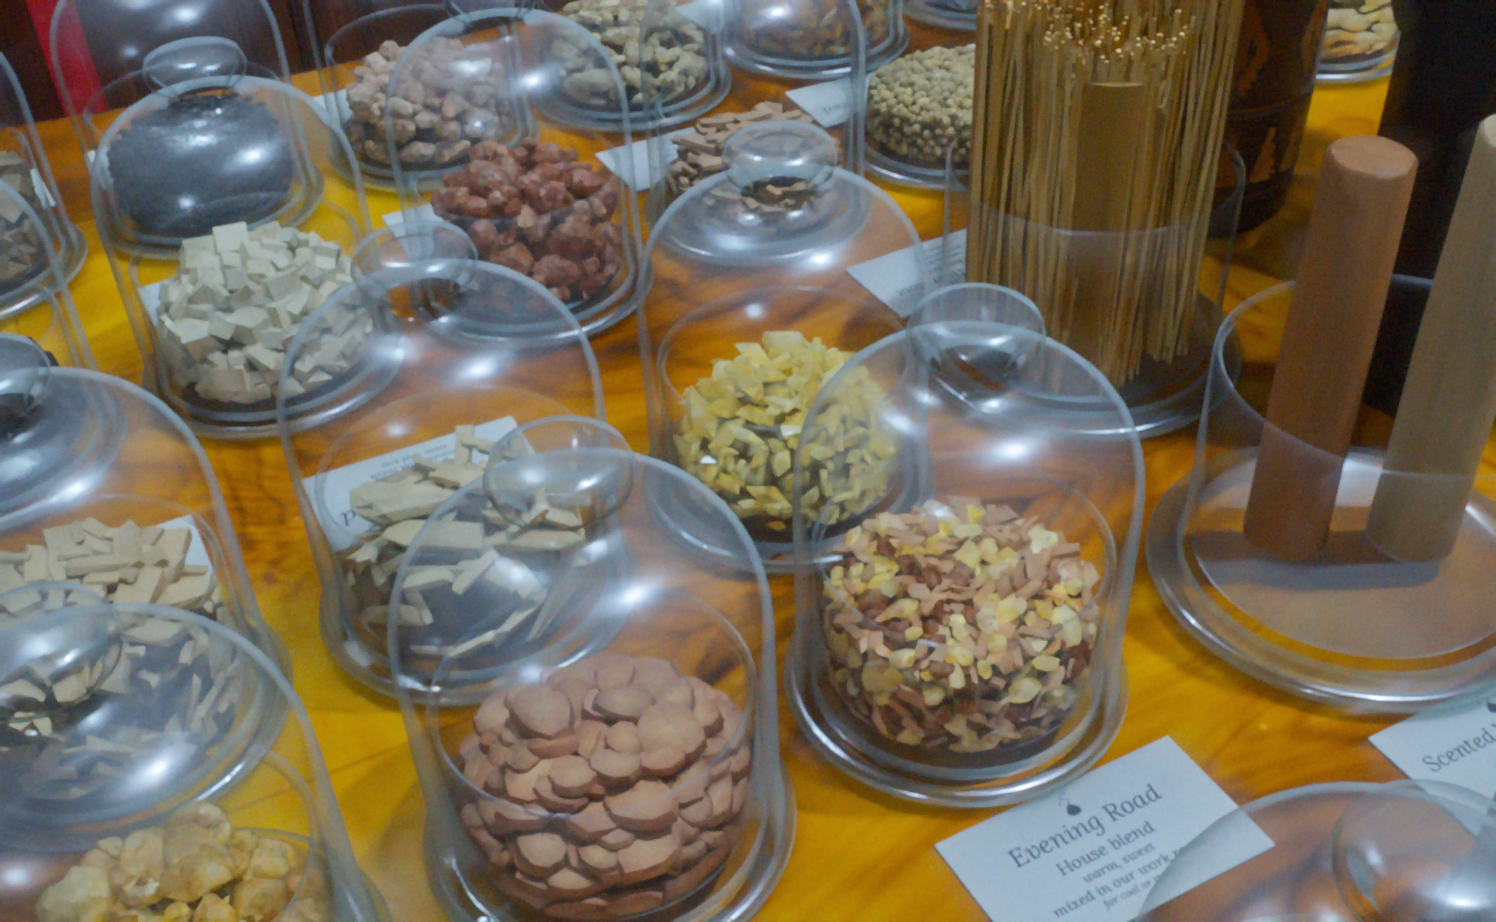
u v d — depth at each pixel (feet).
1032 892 1.264
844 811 1.341
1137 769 1.359
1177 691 1.433
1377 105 2.338
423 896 1.289
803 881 1.286
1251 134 1.951
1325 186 1.301
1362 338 1.358
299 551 1.637
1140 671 1.455
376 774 1.394
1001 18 1.572
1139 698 1.429
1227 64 1.555
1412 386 1.424
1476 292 1.324
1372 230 1.291
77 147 2.402
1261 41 1.877
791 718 1.427
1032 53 1.593
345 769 1.400
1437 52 1.510
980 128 1.660
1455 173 1.549
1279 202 2.066
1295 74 1.922
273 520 1.678
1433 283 1.376
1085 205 1.593
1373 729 1.389
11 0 5.907
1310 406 1.409
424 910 1.278
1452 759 1.354
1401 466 1.466
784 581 1.571
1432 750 1.362
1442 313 1.359
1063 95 1.534
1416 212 1.602
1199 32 1.534
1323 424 1.417
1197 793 1.336
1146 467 1.690
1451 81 1.511
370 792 1.378
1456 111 1.520
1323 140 2.258
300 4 6.401
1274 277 1.977
